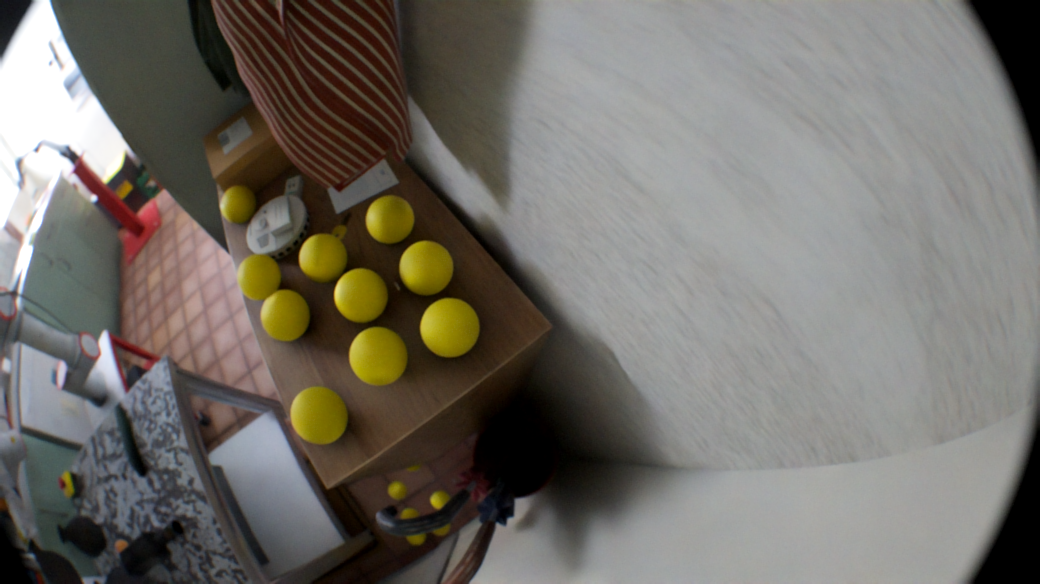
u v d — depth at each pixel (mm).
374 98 297
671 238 202
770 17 73
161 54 304
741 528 183
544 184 289
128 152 1384
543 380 704
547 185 286
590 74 173
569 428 775
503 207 384
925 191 51
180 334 1238
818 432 154
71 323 724
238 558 366
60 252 710
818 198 103
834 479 134
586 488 602
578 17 148
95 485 325
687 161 158
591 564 308
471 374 388
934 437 61
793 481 175
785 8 64
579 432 717
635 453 490
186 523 369
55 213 671
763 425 205
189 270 1395
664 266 223
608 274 289
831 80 68
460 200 486
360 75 266
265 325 347
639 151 182
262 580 387
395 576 864
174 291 1338
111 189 1265
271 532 747
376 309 377
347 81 261
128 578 202
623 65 151
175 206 1607
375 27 238
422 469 1086
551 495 736
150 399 468
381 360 331
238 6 149
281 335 354
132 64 260
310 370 381
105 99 251
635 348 320
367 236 466
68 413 506
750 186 133
